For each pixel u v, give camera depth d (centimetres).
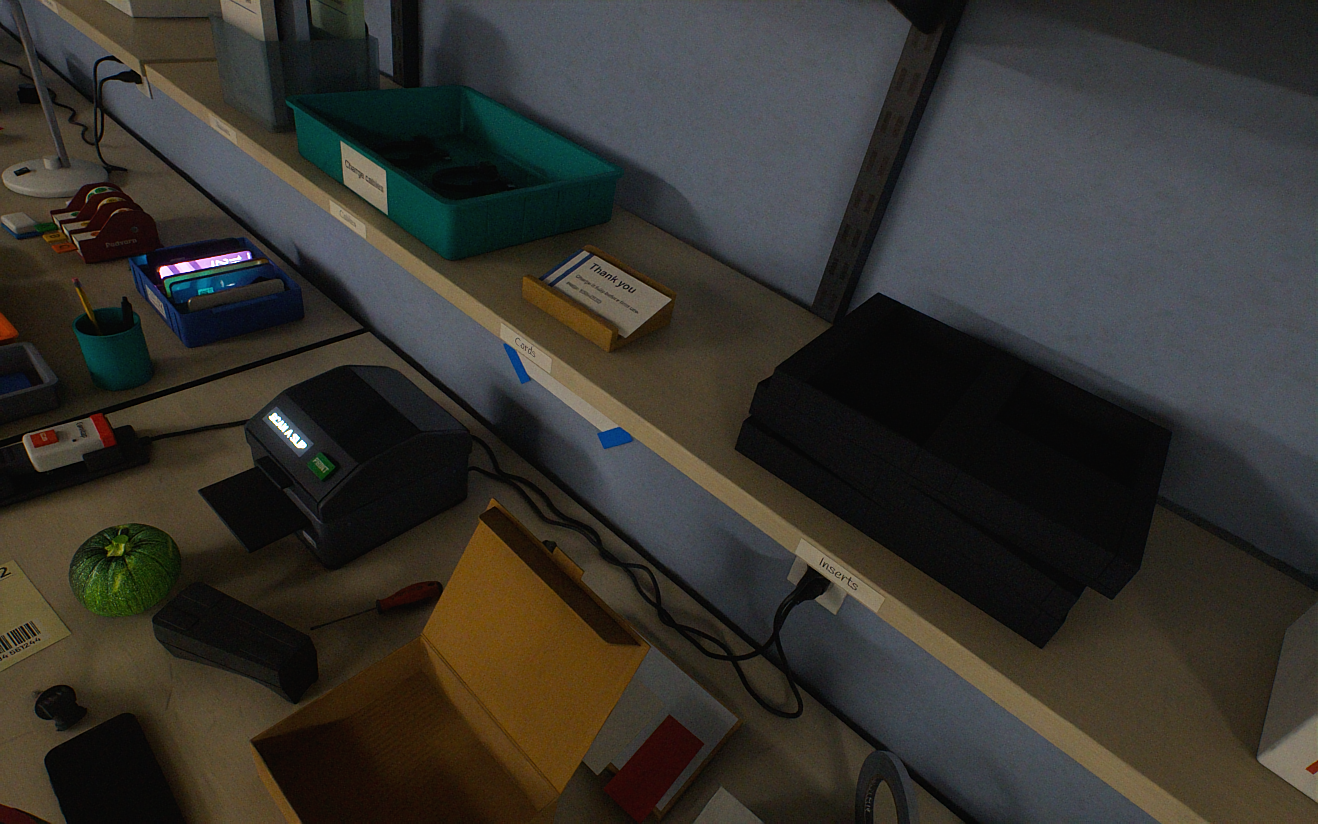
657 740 79.6
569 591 66.8
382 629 85.0
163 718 72.8
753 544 89.1
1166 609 46.2
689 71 70.5
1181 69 47.0
